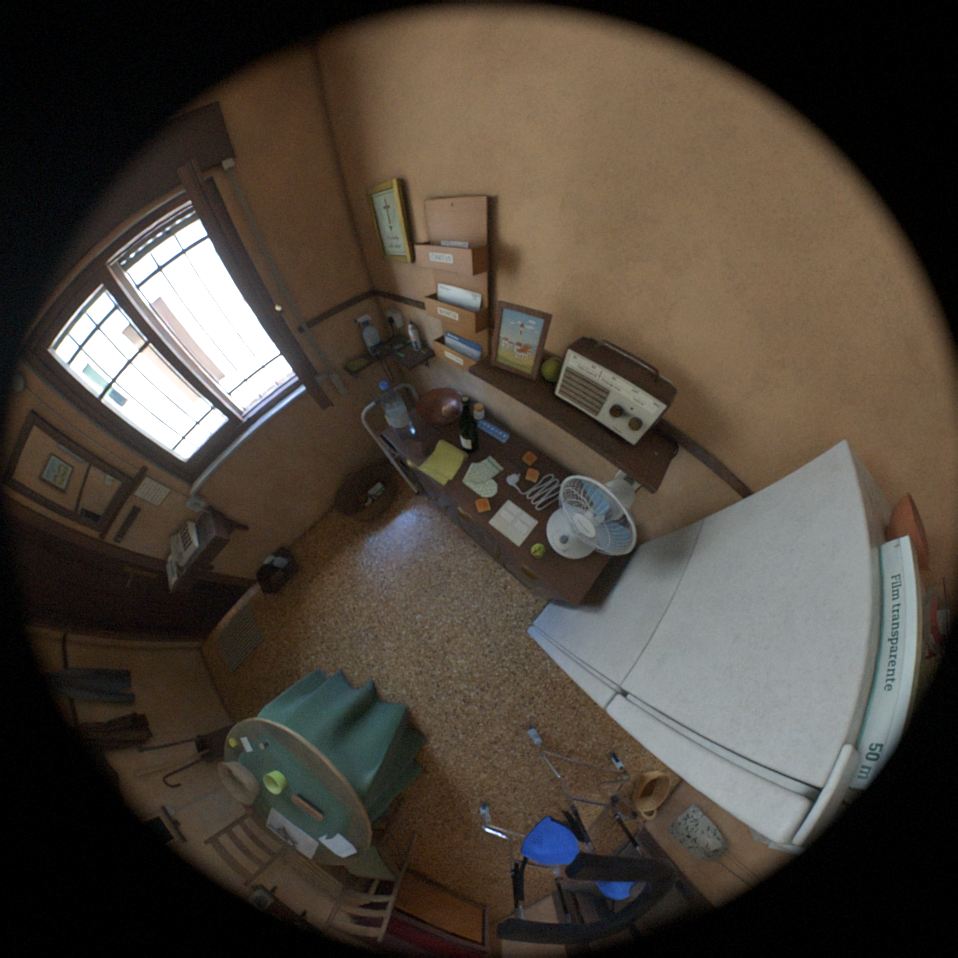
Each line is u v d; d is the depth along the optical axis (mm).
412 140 271
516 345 572
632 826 563
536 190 299
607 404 484
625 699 329
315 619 1388
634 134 116
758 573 259
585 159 198
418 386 1504
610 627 605
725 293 239
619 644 499
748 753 81
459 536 1707
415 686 1220
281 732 523
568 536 782
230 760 362
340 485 1744
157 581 686
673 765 142
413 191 427
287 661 1212
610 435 534
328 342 1008
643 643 423
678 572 501
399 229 564
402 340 1119
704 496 554
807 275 108
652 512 771
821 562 147
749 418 342
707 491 537
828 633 90
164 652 729
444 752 1002
